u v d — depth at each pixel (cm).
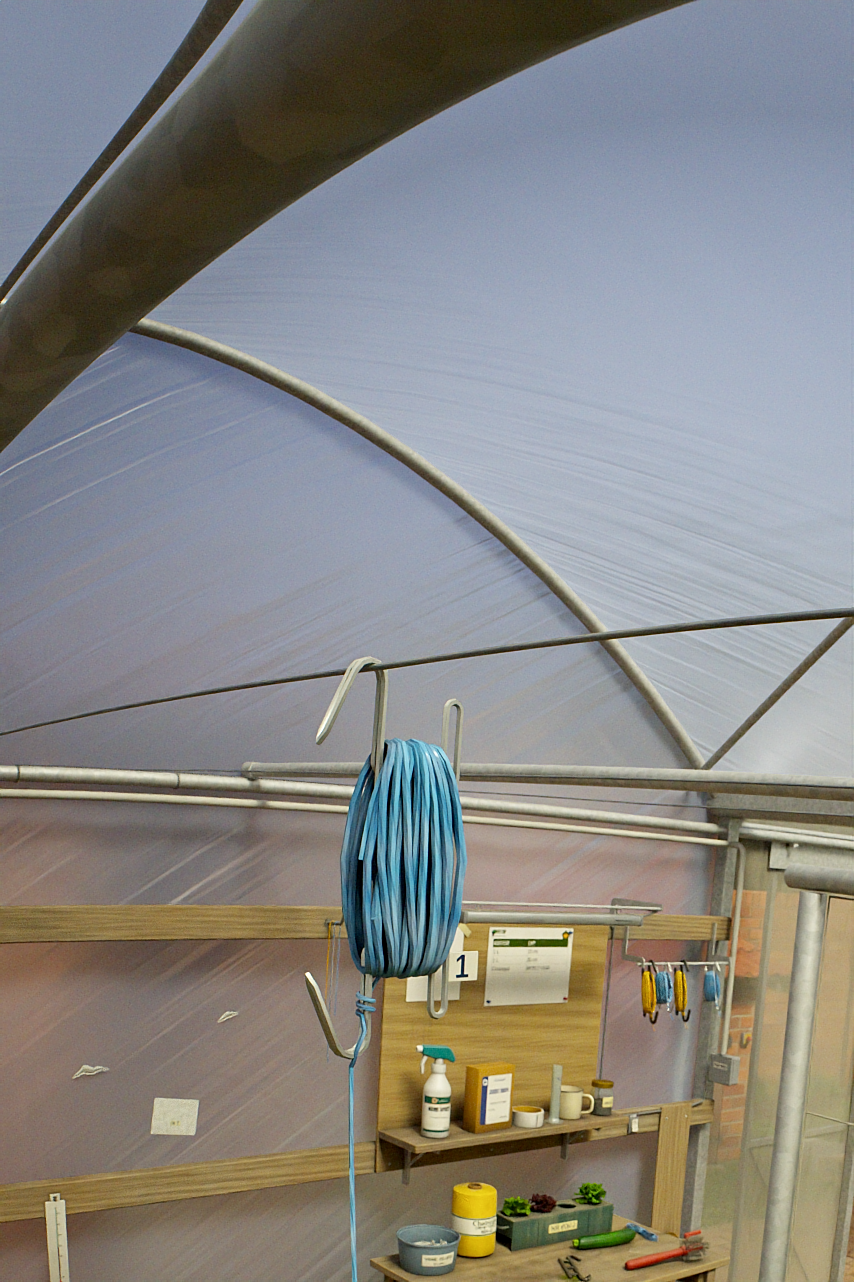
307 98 8.9
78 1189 243.5
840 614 29.8
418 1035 309.6
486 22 7.7
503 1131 317.7
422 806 45.1
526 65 9.3
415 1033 308.7
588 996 353.6
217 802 256.8
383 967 45.7
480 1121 312.3
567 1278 311.5
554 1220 336.4
